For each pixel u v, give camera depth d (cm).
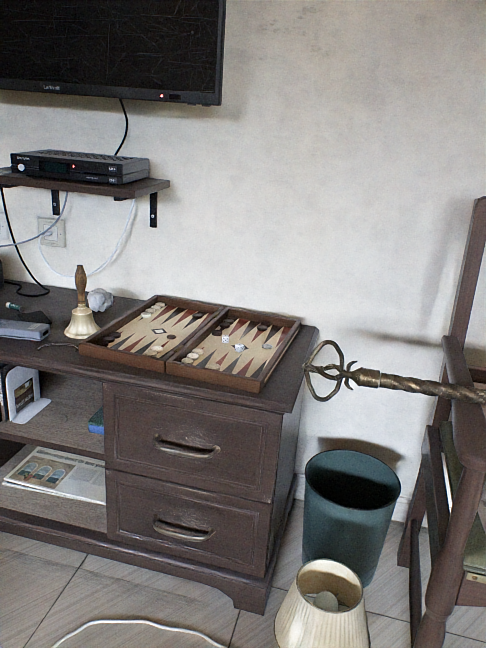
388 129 121.3
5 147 145.8
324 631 92.5
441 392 86.0
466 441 75.6
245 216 136.2
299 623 95.1
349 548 124.3
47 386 150.4
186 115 131.1
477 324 131.4
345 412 148.4
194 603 125.4
